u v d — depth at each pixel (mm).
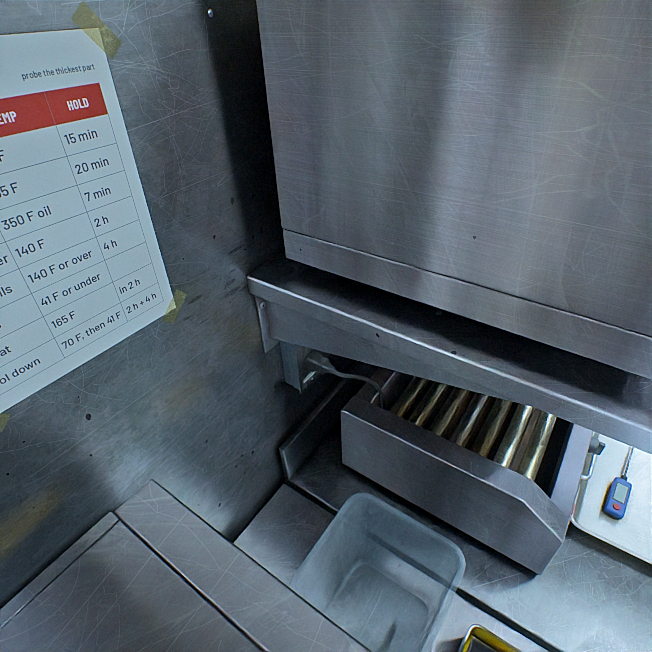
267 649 308
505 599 683
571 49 291
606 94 293
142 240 440
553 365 431
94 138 367
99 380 453
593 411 387
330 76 406
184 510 396
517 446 731
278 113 464
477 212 394
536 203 360
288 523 800
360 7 357
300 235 545
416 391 837
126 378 481
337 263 532
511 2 297
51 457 434
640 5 259
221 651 307
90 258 400
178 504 401
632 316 362
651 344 364
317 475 878
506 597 685
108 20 345
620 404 387
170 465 591
